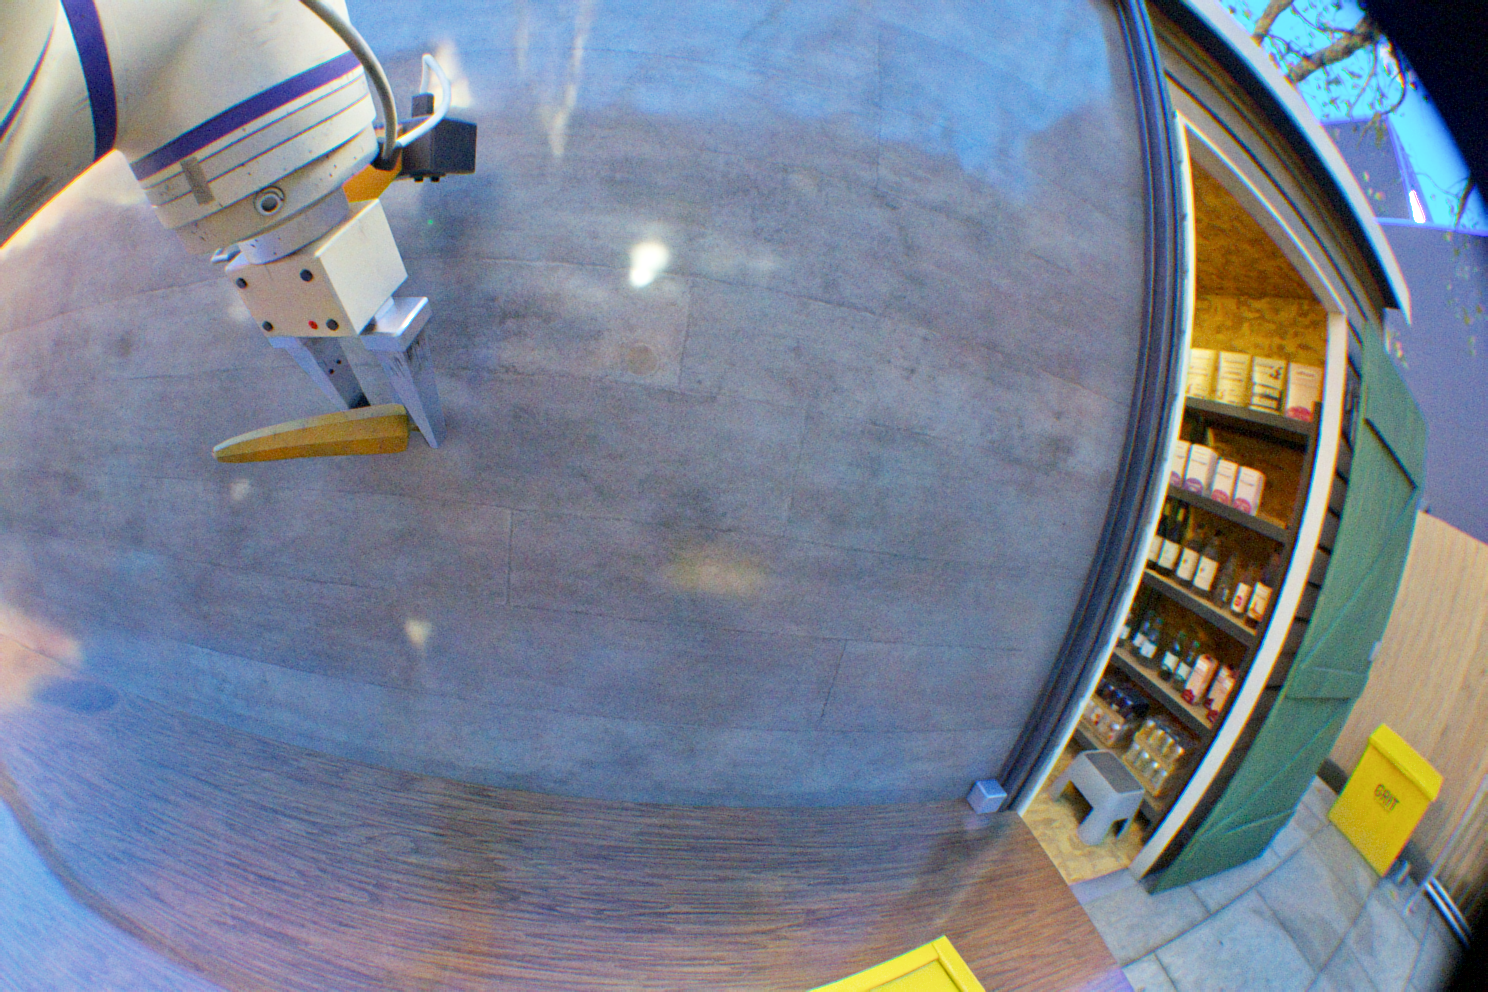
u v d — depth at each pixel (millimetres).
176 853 275
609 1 225
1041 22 194
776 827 430
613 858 383
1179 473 1398
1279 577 852
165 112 79
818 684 406
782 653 395
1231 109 299
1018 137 248
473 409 331
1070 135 239
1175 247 241
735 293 306
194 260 278
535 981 270
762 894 357
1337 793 982
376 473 344
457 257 295
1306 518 664
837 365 321
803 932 322
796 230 290
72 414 312
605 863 378
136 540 358
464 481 348
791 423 335
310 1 60
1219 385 1148
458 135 212
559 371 323
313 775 404
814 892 359
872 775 444
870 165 270
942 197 275
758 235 292
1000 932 299
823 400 329
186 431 327
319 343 243
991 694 416
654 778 438
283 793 374
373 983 241
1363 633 568
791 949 307
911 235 287
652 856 390
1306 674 648
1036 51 210
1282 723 724
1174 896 950
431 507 354
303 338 229
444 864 350
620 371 324
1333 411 519
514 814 414
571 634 388
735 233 292
